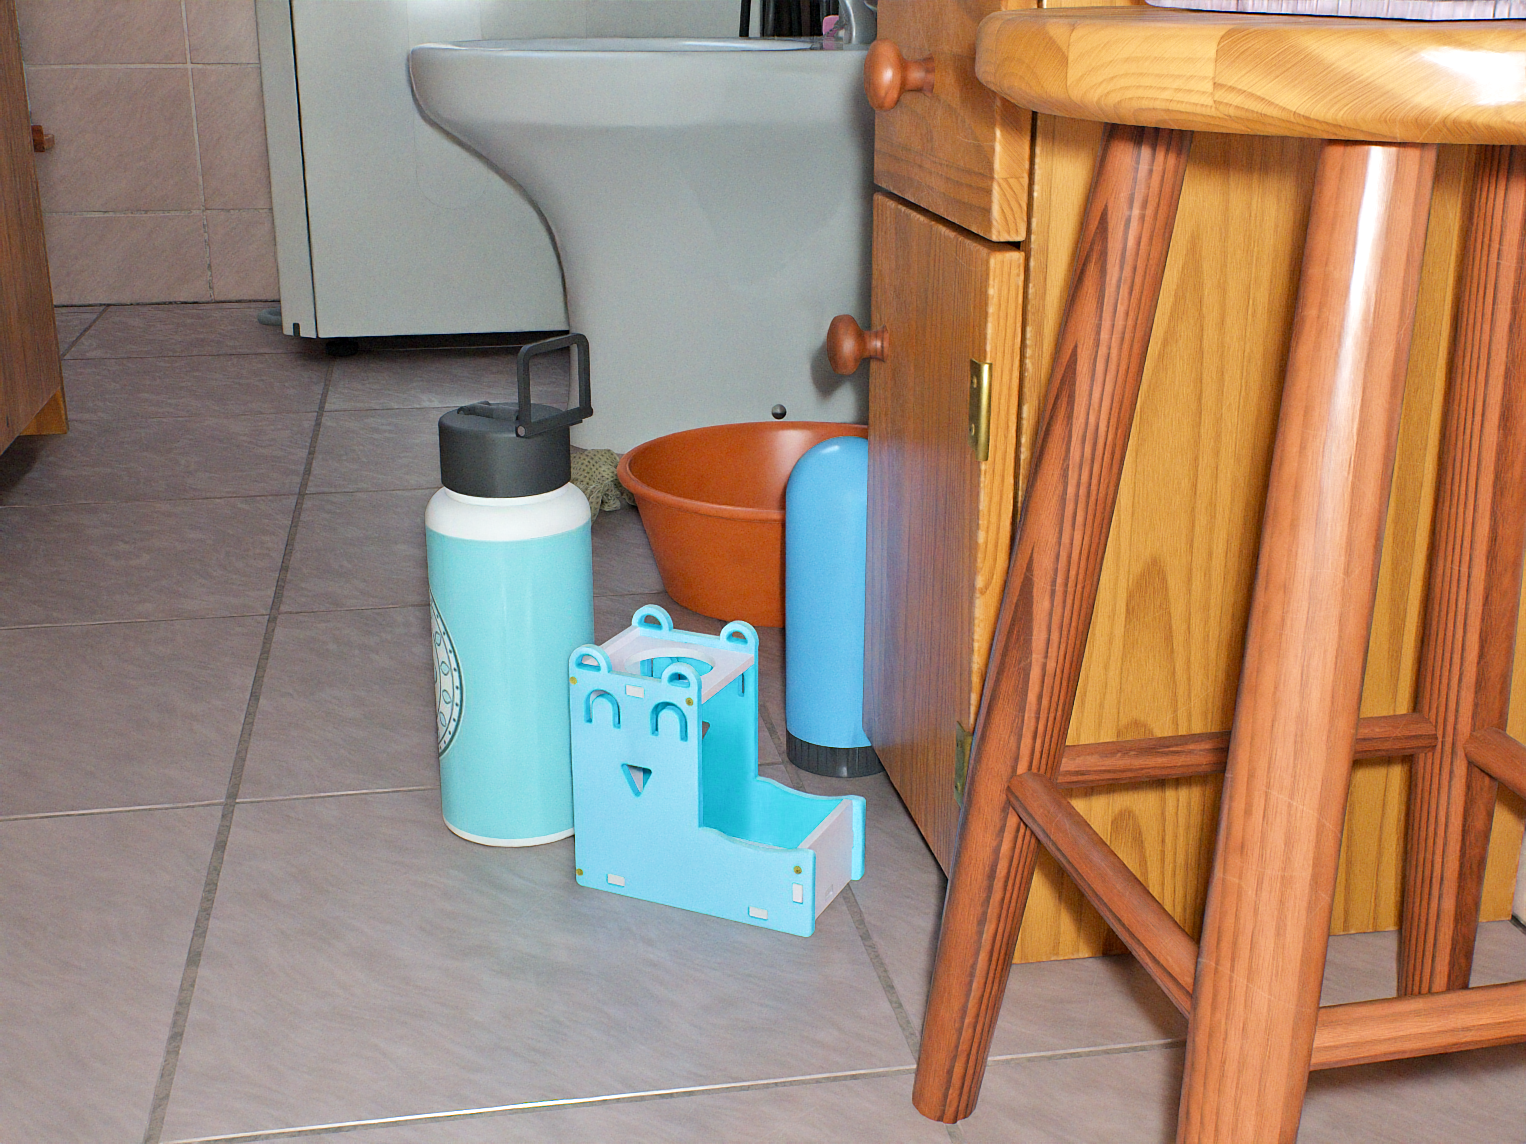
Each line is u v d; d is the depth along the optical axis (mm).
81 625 1357
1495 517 704
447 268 2237
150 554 1516
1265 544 508
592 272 1793
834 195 1755
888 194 973
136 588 1434
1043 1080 804
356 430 1920
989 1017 755
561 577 975
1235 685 867
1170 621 850
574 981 881
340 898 959
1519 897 934
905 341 931
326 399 2061
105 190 2564
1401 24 458
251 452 1833
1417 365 830
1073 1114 780
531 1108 785
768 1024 845
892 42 846
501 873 985
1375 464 491
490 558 958
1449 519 715
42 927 930
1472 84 428
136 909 948
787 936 922
